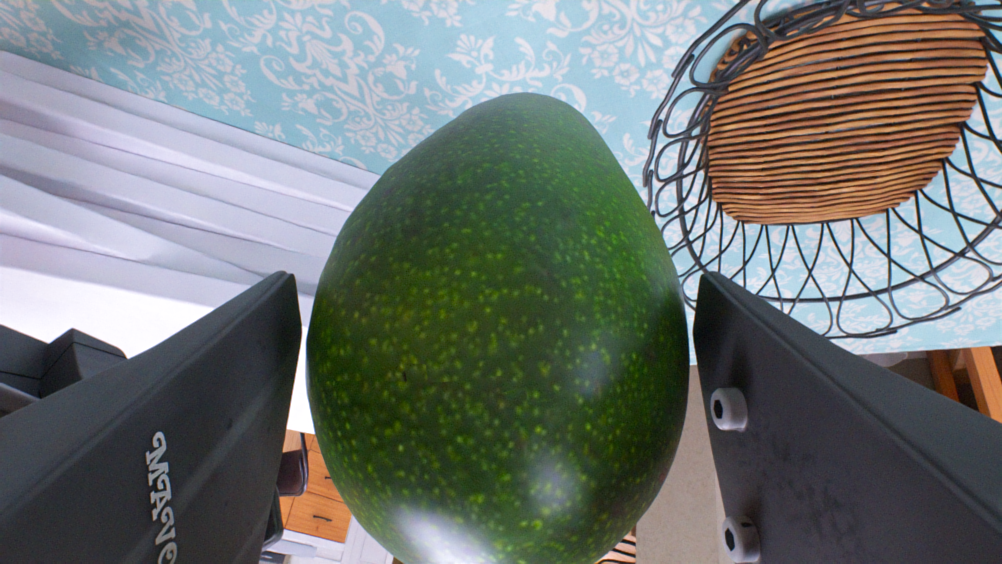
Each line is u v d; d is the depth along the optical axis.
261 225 0.354
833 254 0.401
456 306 0.069
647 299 0.077
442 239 0.073
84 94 0.353
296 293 0.090
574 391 0.068
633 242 0.081
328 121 0.362
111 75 0.355
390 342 0.070
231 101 0.360
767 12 0.257
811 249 0.400
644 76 0.297
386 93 0.334
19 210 0.288
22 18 0.325
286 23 0.302
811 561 0.060
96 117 0.343
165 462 0.057
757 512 0.072
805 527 0.061
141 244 0.314
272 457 0.081
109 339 0.375
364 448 0.072
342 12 0.291
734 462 0.078
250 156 0.366
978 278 0.400
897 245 0.382
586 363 0.069
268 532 0.112
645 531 0.850
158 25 0.315
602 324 0.072
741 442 0.075
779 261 0.370
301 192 0.367
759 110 0.303
